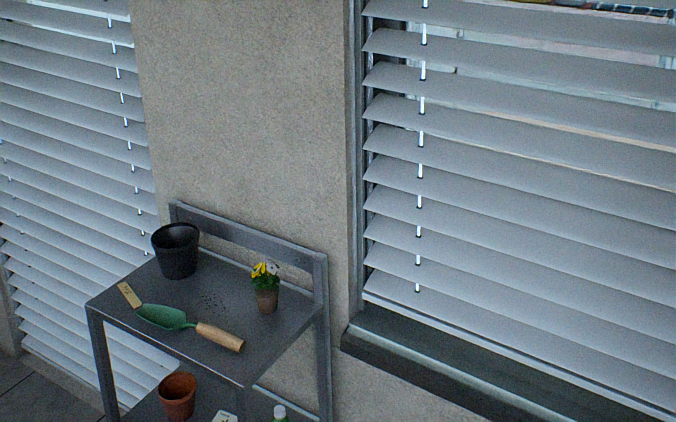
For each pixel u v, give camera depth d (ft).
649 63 15.555
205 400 5.764
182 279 5.283
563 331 4.105
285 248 5.003
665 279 3.748
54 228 7.140
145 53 5.261
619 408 4.242
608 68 3.543
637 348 3.930
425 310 4.641
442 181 4.342
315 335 5.282
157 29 5.088
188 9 4.831
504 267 4.263
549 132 3.886
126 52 5.722
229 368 4.401
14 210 7.502
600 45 3.384
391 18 3.987
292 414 5.605
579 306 3.975
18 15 6.220
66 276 7.451
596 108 3.641
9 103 6.762
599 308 3.934
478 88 3.971
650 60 15.526
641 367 4.069
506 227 4.231
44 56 6.420
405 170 4.487
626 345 3.957
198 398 5.786
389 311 5.093
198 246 5.336
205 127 5.169
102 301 5.064
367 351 4.803
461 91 3.984
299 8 4.272
